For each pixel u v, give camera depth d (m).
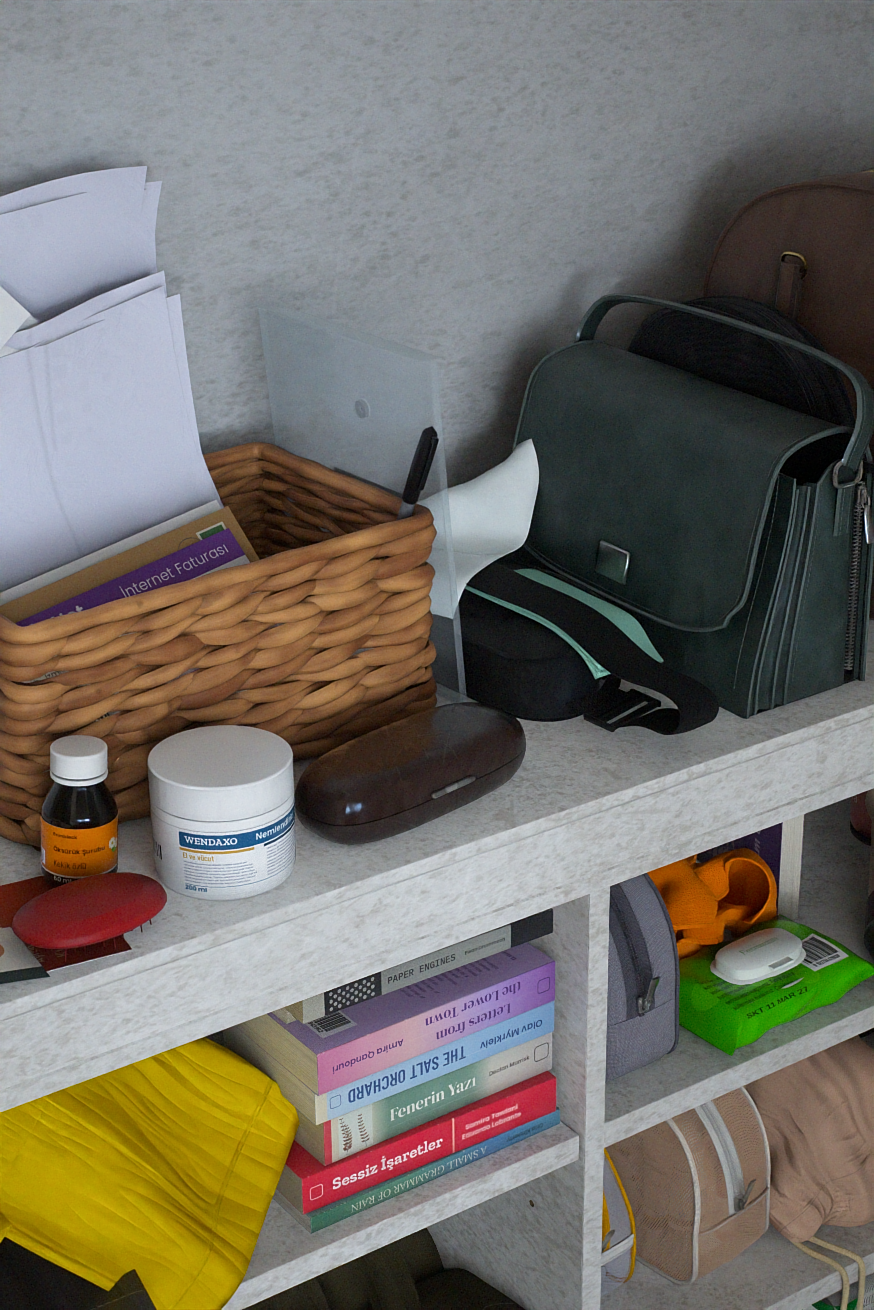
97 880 1.240
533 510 1.605
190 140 1.503
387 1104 1.427
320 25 1.532
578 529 1.568
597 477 1.550
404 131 1.597
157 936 1.232
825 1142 1.736
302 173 1.560
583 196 1.706
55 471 1.441
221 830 1.246
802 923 1.748
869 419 1.434
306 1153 1.424
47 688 1.275
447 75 1.602
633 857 1.438
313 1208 1.413
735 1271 1.722
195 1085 1.409
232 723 1.366
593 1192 1.524
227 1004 1.286
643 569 1.517
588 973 1.454
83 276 1.439
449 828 1.341
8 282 1.409
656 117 1.722
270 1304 1.636
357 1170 1.424
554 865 1.398
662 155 1.737
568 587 1.530
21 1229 1.294
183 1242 1.321
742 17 1.739
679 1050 1.593
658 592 1.507
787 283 1.582
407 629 1.431
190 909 1.258
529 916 1.436
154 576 1.450
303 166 1.559
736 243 1.632
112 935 1.206
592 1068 1.484
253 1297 1.380
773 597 1.452
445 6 1.584
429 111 1.603
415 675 1.451
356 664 1.414
